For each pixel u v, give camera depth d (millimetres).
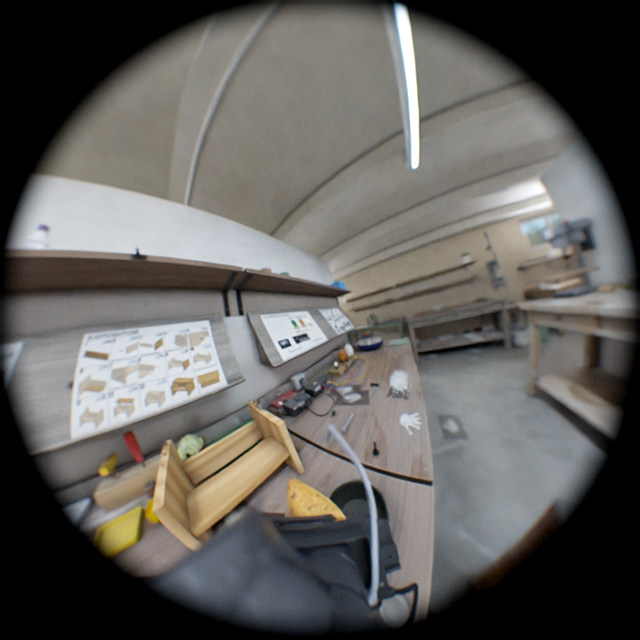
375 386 548
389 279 2641
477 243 1443
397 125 400
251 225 1187
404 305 2502
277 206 1049
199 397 261
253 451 216
